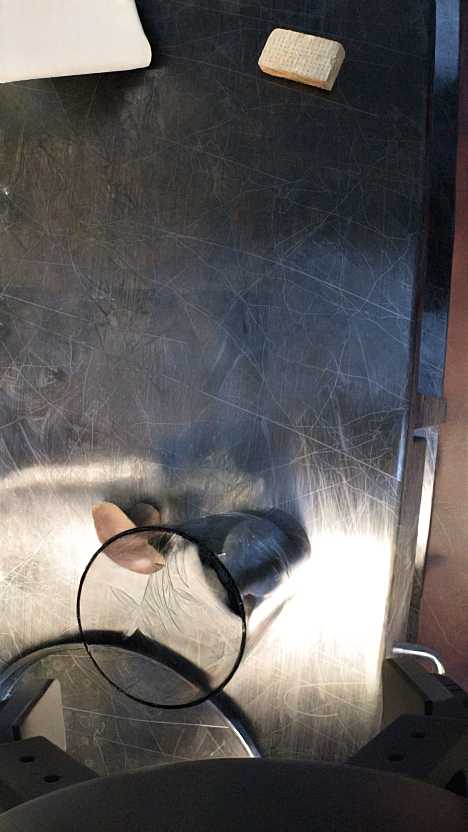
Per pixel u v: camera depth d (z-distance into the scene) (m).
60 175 0.511
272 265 0.457
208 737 0.473
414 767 0.090
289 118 0.452
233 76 0.465
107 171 0.497
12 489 0.526
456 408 1.231
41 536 0.517
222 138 0.468
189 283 0.476
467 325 1.223
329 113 0.443
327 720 0.446
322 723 0.447
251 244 0.462
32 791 0.089
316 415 0.448
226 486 0.468
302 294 0.450
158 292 0.484
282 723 0.456
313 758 0.449
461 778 0.102
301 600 0.452
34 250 0.518
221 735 0.470
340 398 0.443
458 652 1.229
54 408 0.512
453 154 1.055
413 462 0.513
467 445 1.225
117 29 0.461
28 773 0.095
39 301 0.516
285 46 0.437
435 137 1.063
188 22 0.476
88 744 0.506
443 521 1.239
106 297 0.497
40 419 0.516
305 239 0.449
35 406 0.518
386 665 0.165
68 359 0.508
